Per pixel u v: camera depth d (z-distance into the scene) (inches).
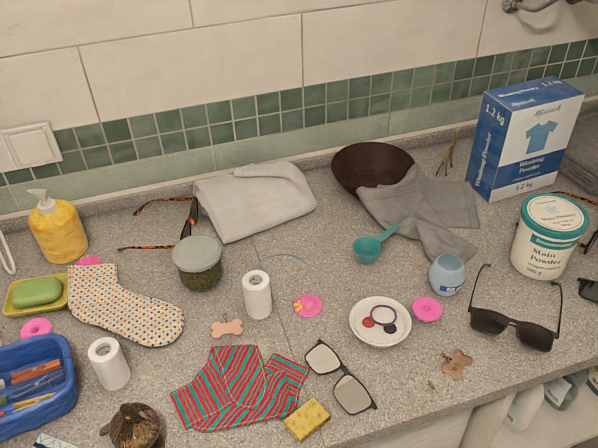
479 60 45.57
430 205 41.56
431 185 44.32
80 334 33.73
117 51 35.82
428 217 41.08
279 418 29.10
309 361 31.60
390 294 35.64
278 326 33.87
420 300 34.24
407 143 48.08
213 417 29.13
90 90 36.93
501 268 37.15
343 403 29.43
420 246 39.04
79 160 40.02
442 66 44.79
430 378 30.73
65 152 39.26
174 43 36.68
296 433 27.88
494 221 40.90
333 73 42.03
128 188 42.91
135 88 37.85
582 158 43.32
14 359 31.06
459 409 30.03
